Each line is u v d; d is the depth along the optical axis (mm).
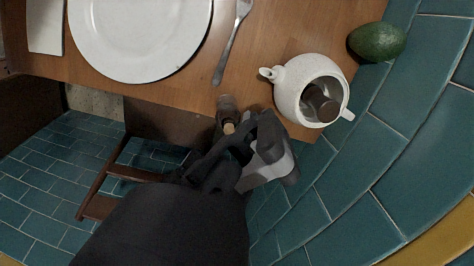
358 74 277
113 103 1010
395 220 157
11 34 158
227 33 234
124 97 554
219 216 60
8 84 421
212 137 683
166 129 646
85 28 185
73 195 538
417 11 148
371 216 194
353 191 242
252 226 576
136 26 204
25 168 491
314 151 371
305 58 216
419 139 152
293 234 356
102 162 748
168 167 905
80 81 245
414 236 126
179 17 205
